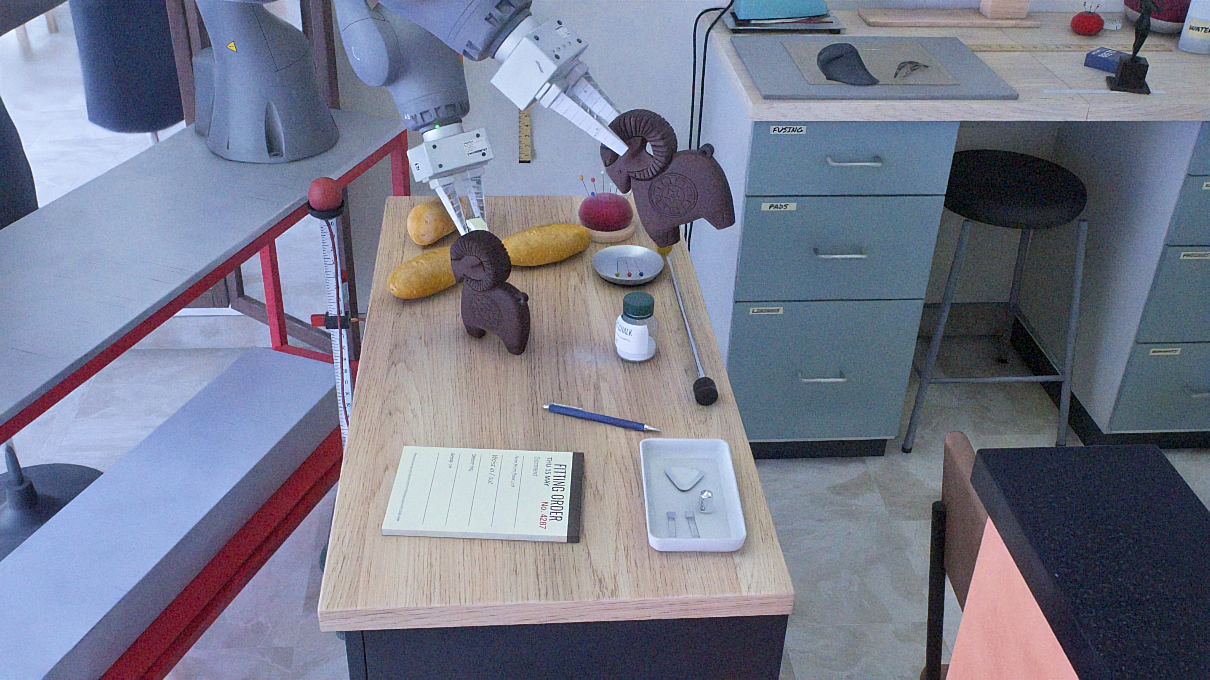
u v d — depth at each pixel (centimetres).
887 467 276.7
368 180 291.5
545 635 117.9
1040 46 257.6
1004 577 81.0
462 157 169.3
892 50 248.8
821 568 246.6
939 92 228.0
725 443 133.0
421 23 122.5
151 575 194.9
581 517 124.7
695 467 132.1
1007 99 229.1
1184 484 78.9
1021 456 80.9
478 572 117.1
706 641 120.2
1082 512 76.0
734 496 126.0
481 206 173.7
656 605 115.4
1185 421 274.7
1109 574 71.1
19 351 159.2
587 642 118.9
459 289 165.2
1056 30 269.5
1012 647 79.9
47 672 175.3
